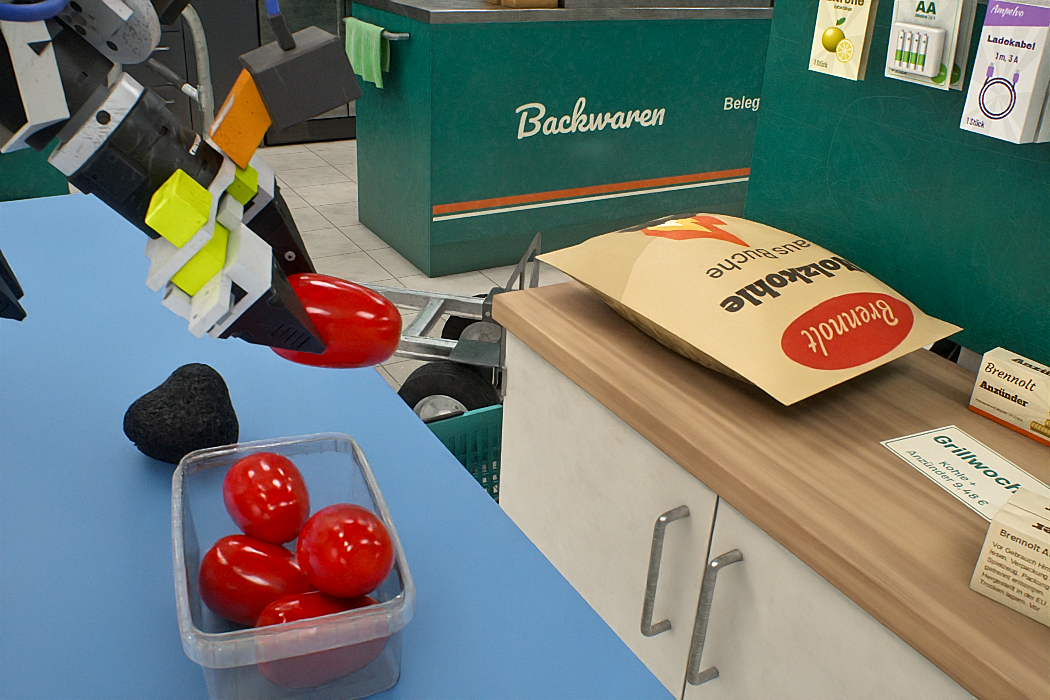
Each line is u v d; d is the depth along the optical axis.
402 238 3.409
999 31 0.890
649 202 3.623
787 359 0.929
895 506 0.836
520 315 1.185
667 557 1.032
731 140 3.709
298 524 0.574
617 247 1.139
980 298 1.064
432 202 3.139
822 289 1.009
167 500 0.690
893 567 0.756
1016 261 1.015
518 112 3.165
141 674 0.535
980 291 1.062
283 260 0.546
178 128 0.454
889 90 1.118
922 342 0.992
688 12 3.351
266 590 0.546
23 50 0.394
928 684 0.738
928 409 1.006
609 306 1.222
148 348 0.914
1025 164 0.985
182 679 0.534
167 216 0.413
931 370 1.094
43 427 0.773
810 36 1.208
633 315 1.099
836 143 1.205
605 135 3.387
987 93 0.914
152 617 0.578
